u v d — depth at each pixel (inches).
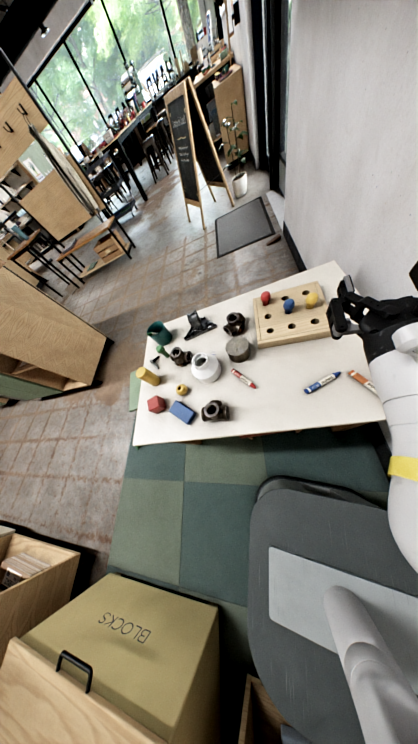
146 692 16.46
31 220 207.79
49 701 16.81
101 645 20.60
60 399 69.08
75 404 63.68
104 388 60.97
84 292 111.97
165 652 19.81
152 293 76.44
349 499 19.58
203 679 19.08
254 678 20.99
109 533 38.15
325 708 13.47
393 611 13.94
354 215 22.80
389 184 17.06
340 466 27.84
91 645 20.60
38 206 91.55
